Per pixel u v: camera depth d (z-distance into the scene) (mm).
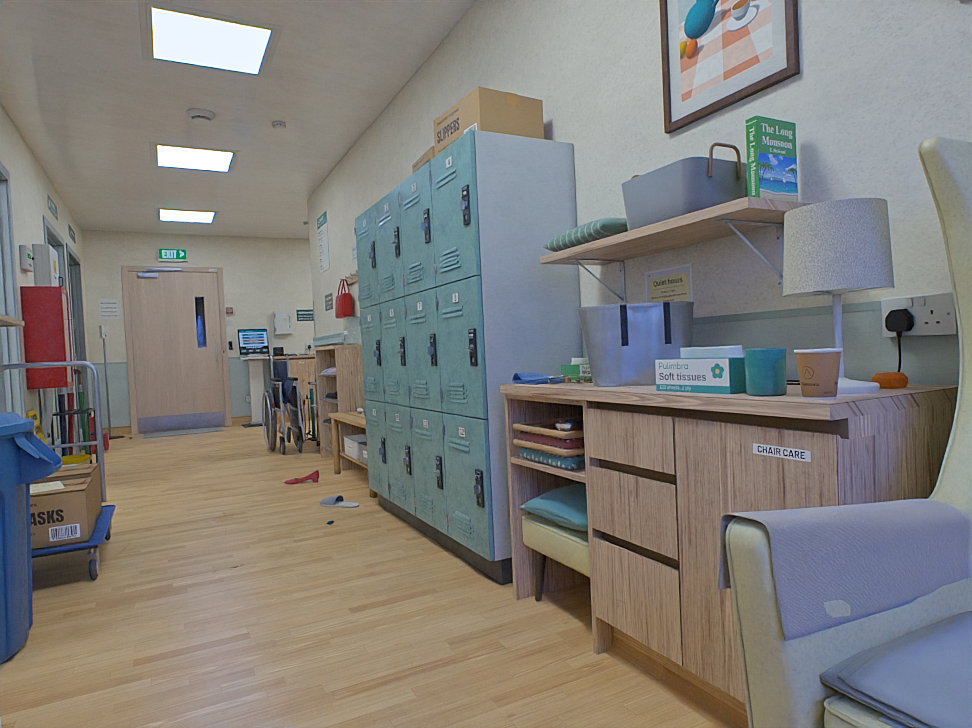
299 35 3294
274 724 1471
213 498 3959
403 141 4041
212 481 4530
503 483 2260
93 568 2492
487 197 2226
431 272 2575
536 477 2164
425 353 2684
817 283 1198
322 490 4045
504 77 2848
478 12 3036
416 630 1935
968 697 653
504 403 2261
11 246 3954
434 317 2572
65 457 4675
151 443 6923
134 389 7923
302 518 3359
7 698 1645
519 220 2289
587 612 2007
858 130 1434
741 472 1254
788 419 1192
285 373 6077
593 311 1741
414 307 2771
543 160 2338
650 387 1640
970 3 1226
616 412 1594
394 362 3055
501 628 1921
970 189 1020
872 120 1404
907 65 1333
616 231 1905
